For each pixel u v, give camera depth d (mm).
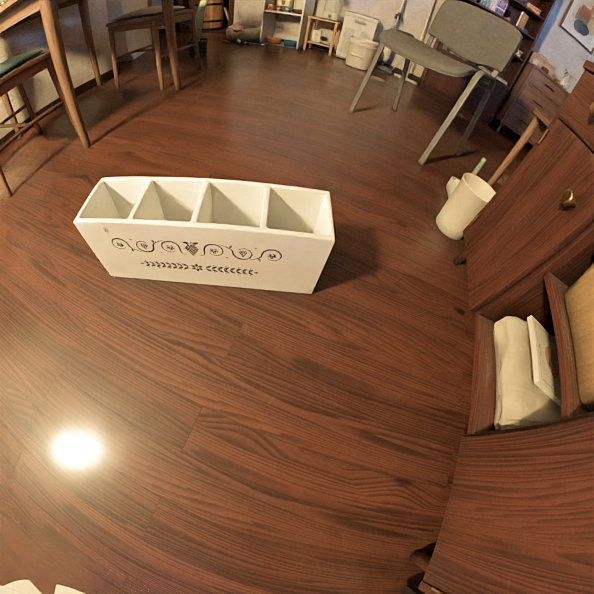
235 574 327
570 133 273
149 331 530
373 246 731
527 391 350
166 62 1443
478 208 665
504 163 753
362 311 623
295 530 384
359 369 553
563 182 303
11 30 438
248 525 380
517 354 389
